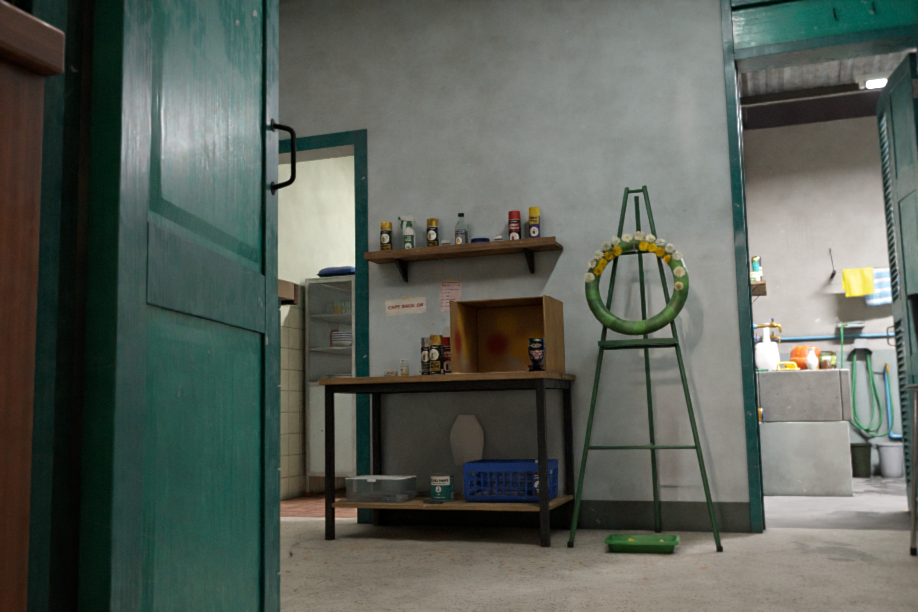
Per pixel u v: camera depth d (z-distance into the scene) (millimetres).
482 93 4874
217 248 1273
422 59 5016
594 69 4679
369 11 5160
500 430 4644
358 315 4975
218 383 1246
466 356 4452
